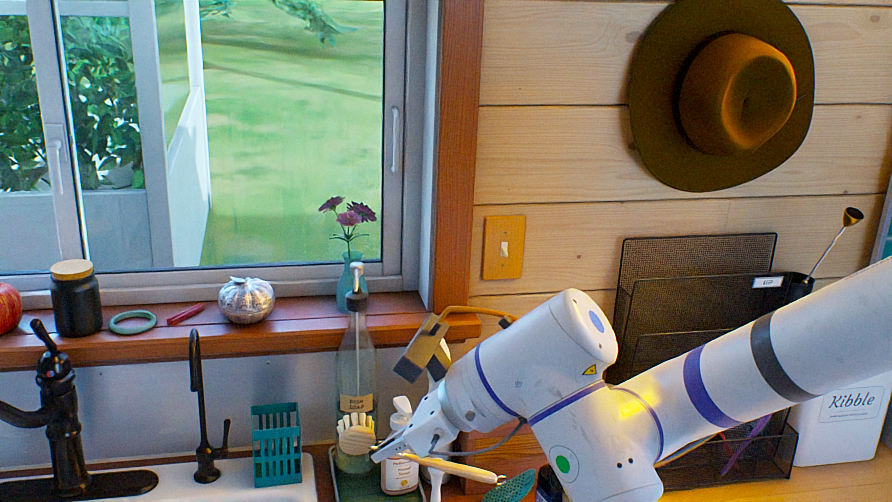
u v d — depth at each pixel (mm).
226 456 1342
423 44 1346
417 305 1448
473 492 1353
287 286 1450
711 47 1300
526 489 1234
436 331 1023
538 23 1286
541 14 1282
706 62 1289
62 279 1260
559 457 919
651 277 1494
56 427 1246
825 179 1494
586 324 918
